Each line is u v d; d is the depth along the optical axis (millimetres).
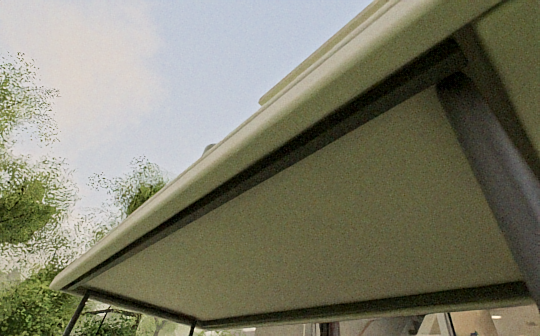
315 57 4922
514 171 136
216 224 442
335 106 212
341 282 579
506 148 146
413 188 316
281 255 507
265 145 253
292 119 226
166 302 921
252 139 250
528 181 131
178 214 423
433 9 154
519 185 131
